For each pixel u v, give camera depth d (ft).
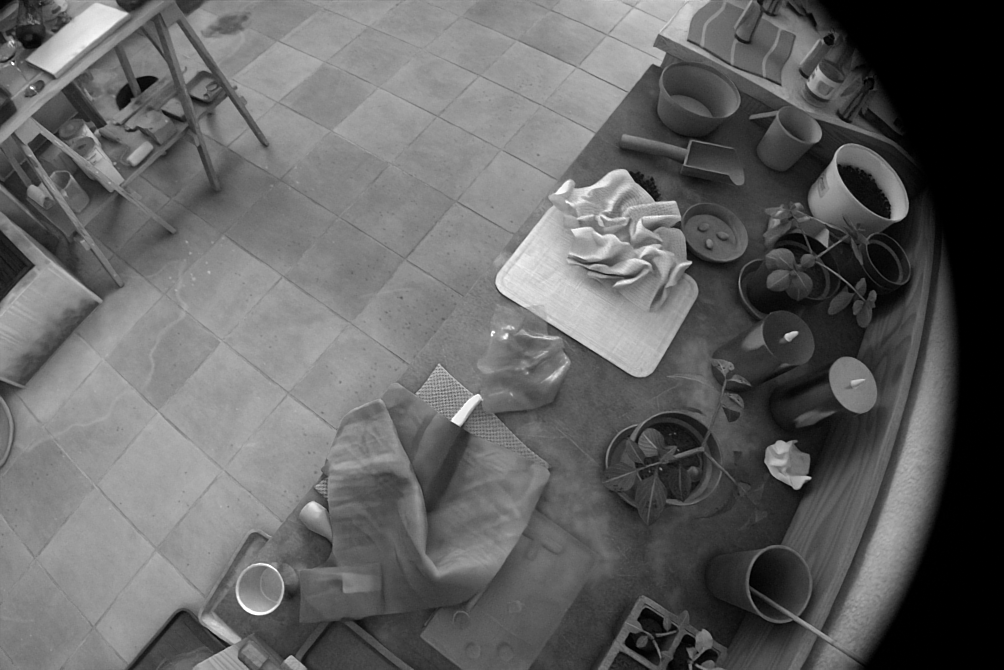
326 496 2.072
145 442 5.069
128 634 4.403
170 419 5.148
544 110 6.454
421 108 6.544
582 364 2.237
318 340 5.398
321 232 5.890
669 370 2.211
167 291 5.703
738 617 1.831
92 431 5.132
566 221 2.315
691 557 1.927
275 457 4.968
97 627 4.426
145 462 4.995
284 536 2.026
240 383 5.259
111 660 4.315
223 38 7.304
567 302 2.338
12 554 4.682
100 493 4.894
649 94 2.818
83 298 5.391
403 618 1.900
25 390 5.332
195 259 5.835
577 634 1.851
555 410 2.168
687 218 2.460
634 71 6.700
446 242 5.774
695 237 2.437
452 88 6.654
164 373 5.334
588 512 2.012
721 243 2.421
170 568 4.618
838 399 1.716
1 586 4.563
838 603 1.517
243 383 5.257
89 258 5.924
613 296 2.340
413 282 5.605
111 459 5.017
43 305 4.966
